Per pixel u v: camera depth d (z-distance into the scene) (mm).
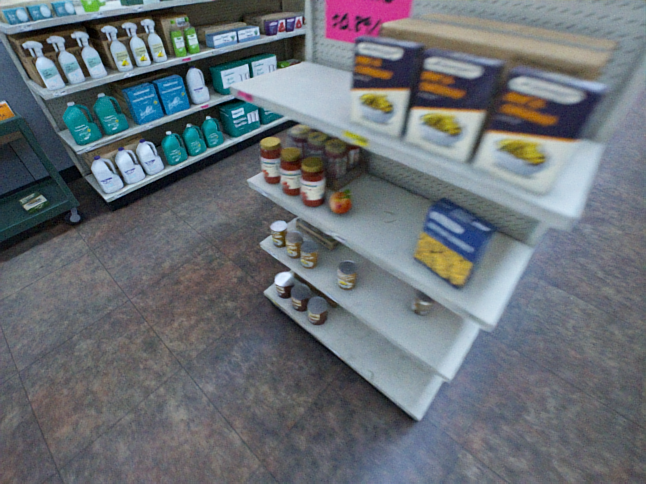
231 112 2826
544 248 2137
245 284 1911
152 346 1615
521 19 694
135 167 2387
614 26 598
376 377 1372
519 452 1272
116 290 1871
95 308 1778
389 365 1411
